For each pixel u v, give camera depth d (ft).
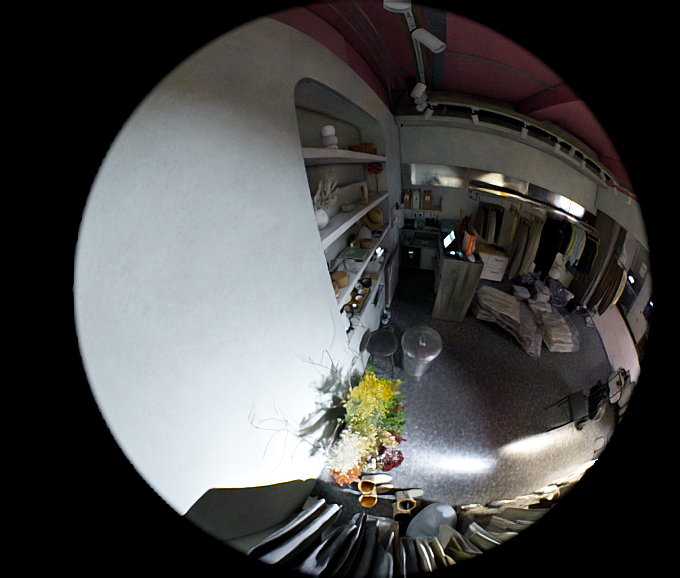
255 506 0.774
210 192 0.821
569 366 3.494
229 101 0.528
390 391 3.384
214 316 1.049
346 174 4.426
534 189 5.297
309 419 2.583
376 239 5.550
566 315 5.579
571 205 4.165
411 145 7.029
